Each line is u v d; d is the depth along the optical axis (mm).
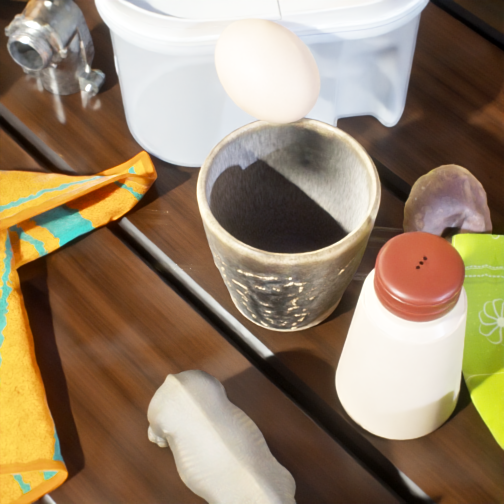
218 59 543
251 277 534
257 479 484
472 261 589
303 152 574
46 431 551
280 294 541
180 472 511
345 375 552
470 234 588
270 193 594
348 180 567
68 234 620
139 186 625
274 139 568
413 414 540
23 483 546
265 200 596
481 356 577
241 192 583
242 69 532
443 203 589
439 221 590
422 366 509
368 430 559
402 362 508
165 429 510
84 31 659
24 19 632
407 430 551
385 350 506
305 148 572
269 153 574
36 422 553
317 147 568
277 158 578
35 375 568
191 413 505
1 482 545
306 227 608
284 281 529
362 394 542
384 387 527
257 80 530
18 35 631
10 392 563
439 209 588
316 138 564
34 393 561
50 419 557
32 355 575
